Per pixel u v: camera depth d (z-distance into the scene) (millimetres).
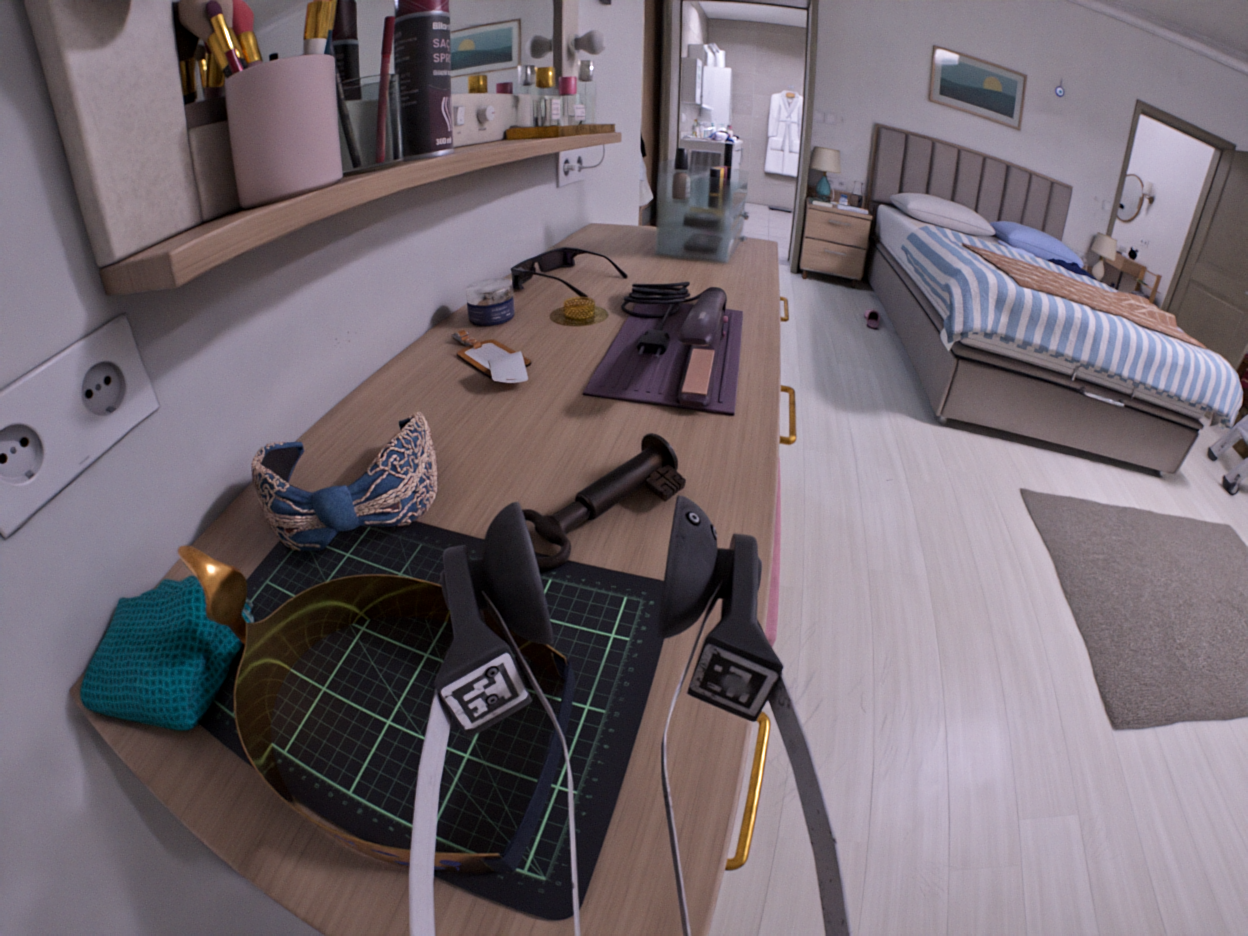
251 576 307
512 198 803
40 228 154
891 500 1523
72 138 144
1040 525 1373
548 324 663
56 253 170
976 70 2310
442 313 688
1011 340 1499
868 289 3316
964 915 532
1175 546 1210
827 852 74
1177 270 2457
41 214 152
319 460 425
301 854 164
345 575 318
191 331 304
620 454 440
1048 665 961
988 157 2615
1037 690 910
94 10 116
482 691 106
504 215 793
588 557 347
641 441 455
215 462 353
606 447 447
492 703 109
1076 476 1614
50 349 181
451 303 704
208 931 262
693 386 499
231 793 179
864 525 1435
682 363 565
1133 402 1456
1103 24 1680
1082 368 1502
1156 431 1466
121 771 225
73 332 196
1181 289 2403
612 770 225
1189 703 727
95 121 146
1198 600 993
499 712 112
